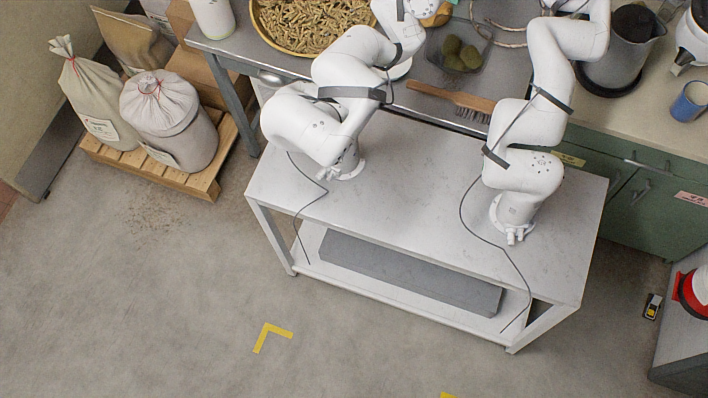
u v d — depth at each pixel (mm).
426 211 1618
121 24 2307
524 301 2219
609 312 2343
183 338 2359
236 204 2567
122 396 2283
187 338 2358
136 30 2296
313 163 1683
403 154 1684
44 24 2287
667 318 2274
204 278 2448
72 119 2613
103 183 2625
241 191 2589
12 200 2608
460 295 2134
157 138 2216
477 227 1596
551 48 1257
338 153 1114
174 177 2483
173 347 2347
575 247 1566
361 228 1605
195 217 2550
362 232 1601
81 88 2239
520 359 2287
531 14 1843
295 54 1770
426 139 1700
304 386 2275
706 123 1660
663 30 1534
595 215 1598
